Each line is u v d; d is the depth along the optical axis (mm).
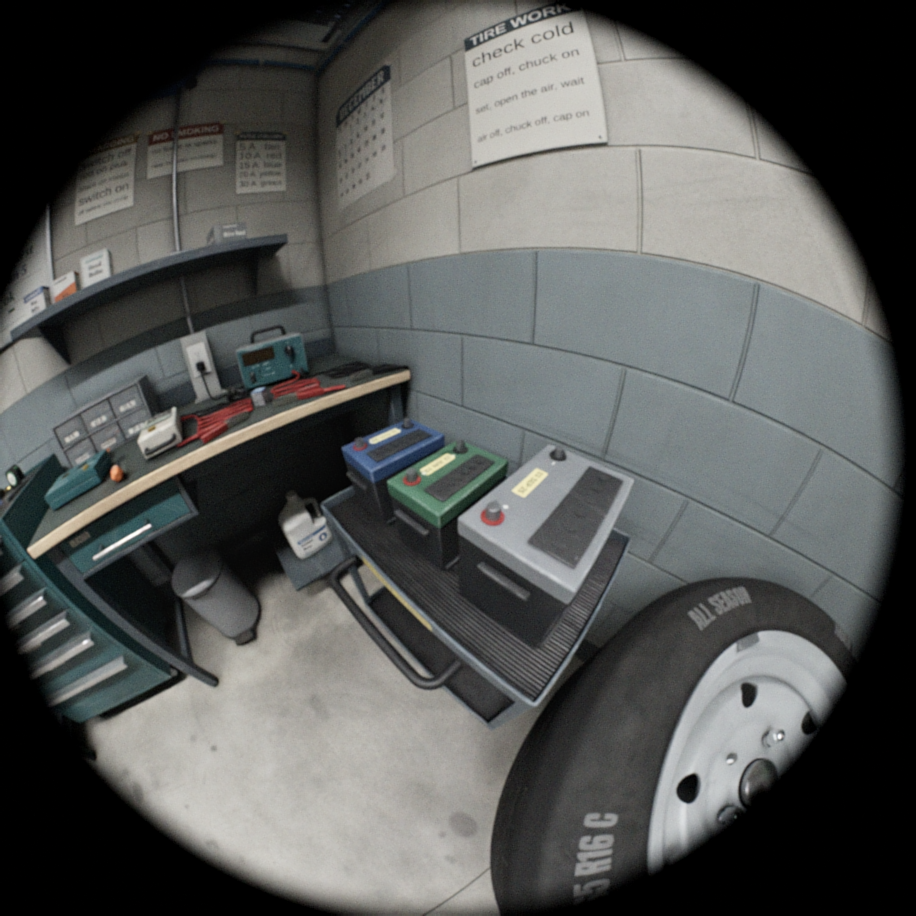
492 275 531
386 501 575
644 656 226
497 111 297
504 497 387
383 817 388
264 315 926
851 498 135
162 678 528
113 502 348
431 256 616
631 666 223
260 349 746
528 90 233
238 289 804
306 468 1342
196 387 768
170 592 919
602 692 211
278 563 1246
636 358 401
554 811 113
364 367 877
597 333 434
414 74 311
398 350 876
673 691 177
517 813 132
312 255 948
